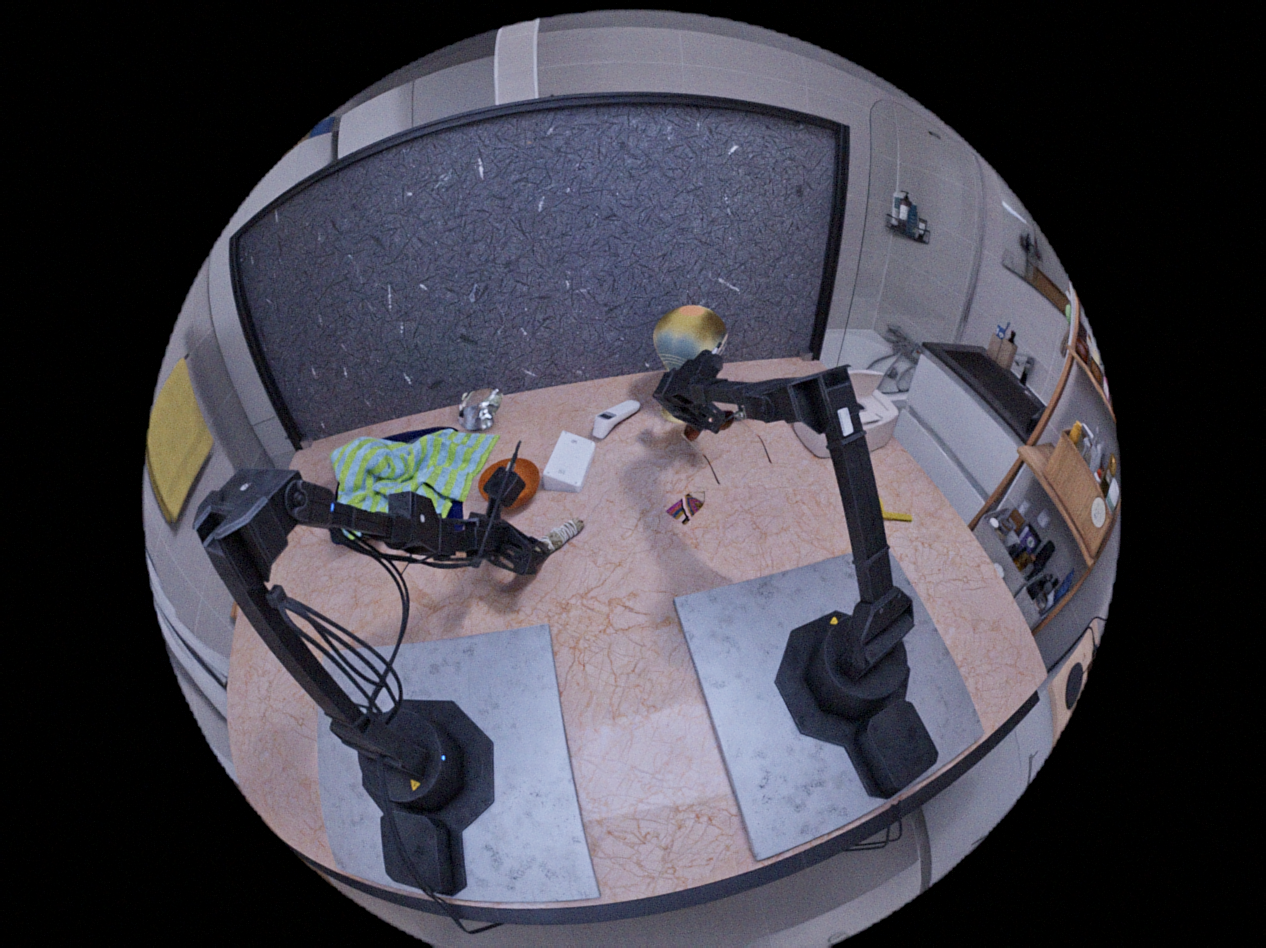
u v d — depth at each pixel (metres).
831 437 0.409
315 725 0.499
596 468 0.885
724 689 0.550
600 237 0.860
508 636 0.615
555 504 0.820
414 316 0.881
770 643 0.593
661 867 0.395
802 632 0.592
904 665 0.466
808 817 0.412
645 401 1.047
